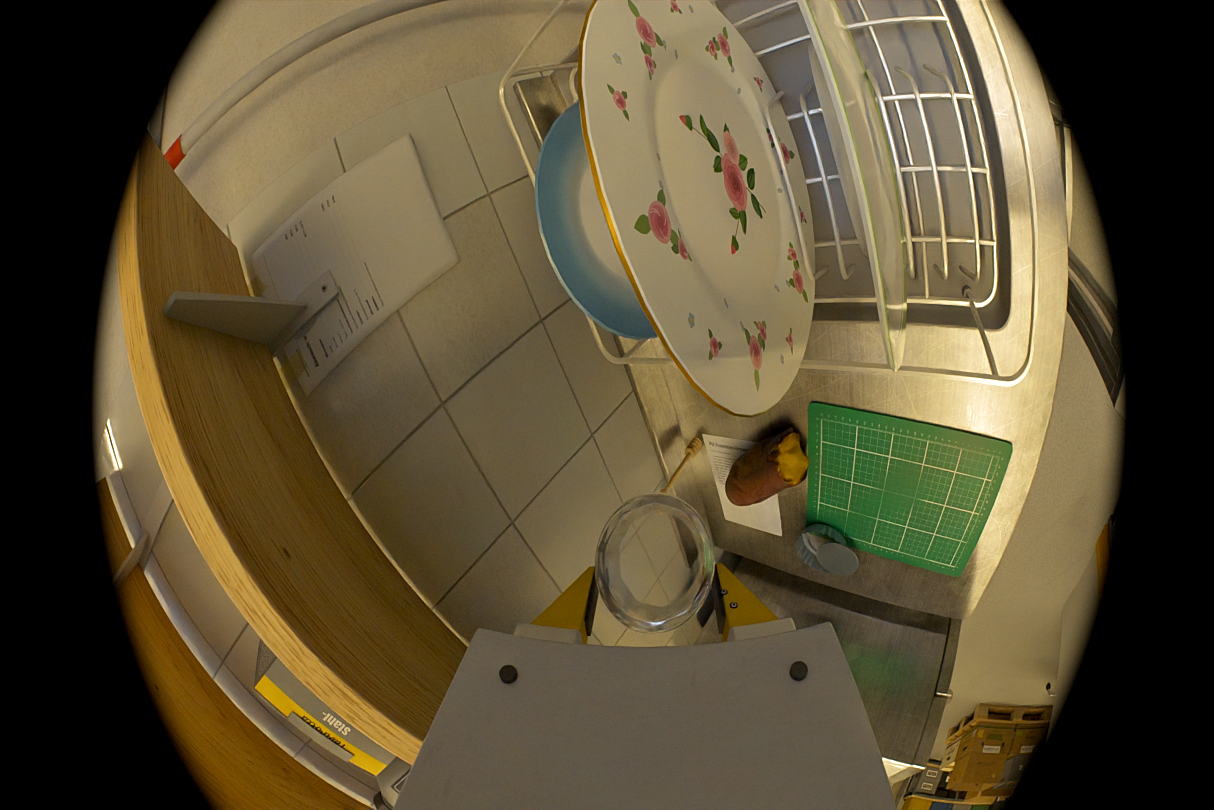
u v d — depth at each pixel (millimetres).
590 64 92
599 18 91
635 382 503
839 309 280
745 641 93
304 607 93
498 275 369
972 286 155
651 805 51
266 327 164
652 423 532
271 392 168
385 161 252
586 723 74
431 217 300
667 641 643
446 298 332
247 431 107
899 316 143
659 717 74
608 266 264
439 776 54
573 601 140
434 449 335
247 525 76
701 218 154
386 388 296
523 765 62
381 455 295
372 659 126
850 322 264
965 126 94
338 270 246
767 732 62
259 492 99
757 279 193
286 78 143
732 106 171
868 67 138
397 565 306
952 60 68
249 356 140
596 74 95
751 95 177
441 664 222
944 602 289
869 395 302
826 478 398
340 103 209
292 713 96
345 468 268
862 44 128
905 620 364
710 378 146
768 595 577
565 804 52
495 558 388
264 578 72
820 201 245
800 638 87
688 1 125
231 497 70
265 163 162
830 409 349
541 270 405
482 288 358
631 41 106
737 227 176
